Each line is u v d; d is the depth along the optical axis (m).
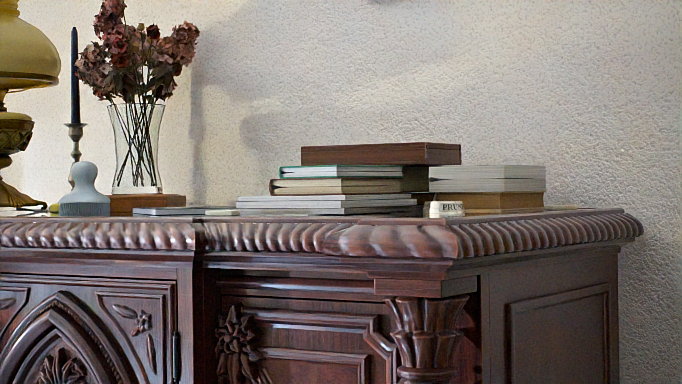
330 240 1.408
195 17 2.419
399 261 1.367
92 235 1.697
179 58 2.264
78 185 2.049
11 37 2.151
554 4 1.964
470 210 1.793
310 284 1.591
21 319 1.847
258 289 1.654
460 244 1.315
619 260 1.903
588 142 1.932
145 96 2.237
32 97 2.704
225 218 1.620
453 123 2.076
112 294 1.726
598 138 1.922
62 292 1.785
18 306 1.846
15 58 2.142
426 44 2.106
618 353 1.870
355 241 1.385
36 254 1.802
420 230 1.353
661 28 1.861
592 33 1.927
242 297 1.671
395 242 1.354
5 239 1.800
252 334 1.638
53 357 1.802
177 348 1.654
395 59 2.143
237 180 2.358
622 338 1.901
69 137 2.635
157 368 1.681
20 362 1.829
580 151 1.940
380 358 1.539
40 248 1.776
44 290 1.816
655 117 1.867
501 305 1.503
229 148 2.370
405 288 1.393
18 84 2.382
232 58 2.363
